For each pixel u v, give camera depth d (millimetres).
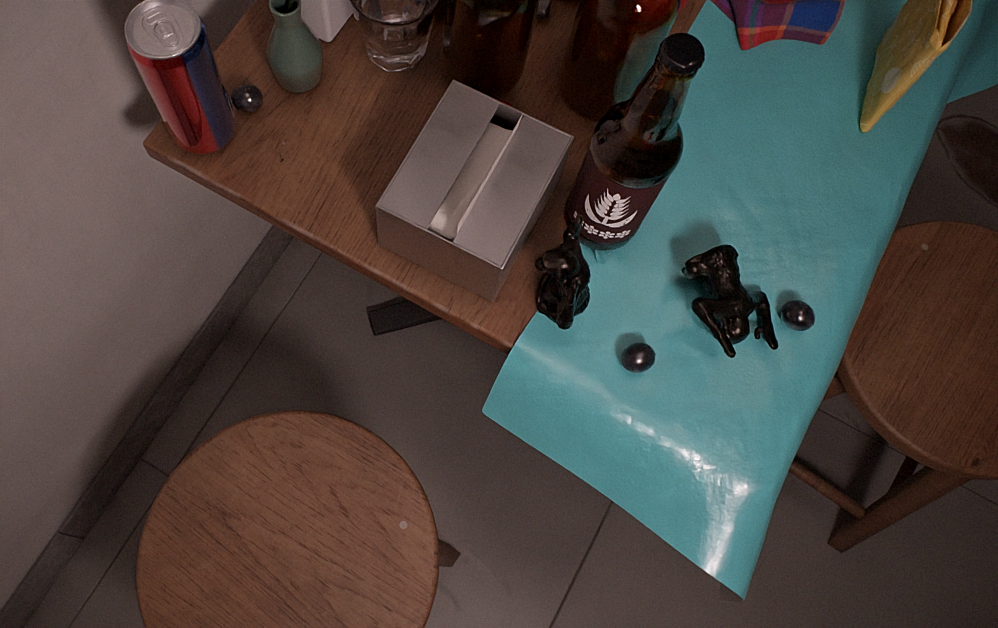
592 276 747
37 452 1047
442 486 1354
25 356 916
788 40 839
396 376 1410
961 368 978
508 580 1311
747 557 703
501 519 1341
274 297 1447
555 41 828
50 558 1225
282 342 1422
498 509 1346
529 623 1292
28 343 909
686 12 846
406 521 897
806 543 1348
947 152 1593
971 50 914
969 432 953
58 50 727
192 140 742
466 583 1307
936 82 827
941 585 1335
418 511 901
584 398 714
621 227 703
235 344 1417
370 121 791
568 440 733
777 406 712
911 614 1319
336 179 770
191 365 1347
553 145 705
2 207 763
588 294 729
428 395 1402
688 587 1319
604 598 1308
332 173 772
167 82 661
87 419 1125
